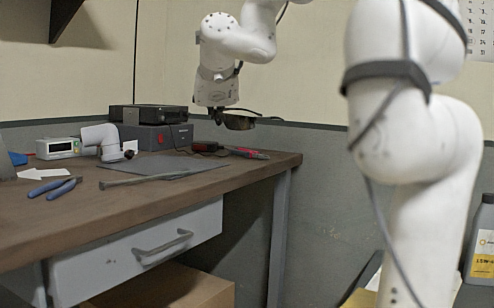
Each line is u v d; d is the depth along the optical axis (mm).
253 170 1004
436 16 382
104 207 619
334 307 1339
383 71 358
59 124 1146
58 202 624
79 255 557
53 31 1048
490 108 1046
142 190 742
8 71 961
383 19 365
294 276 1397
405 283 371
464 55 421
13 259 436
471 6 1030
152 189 754
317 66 1276
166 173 836
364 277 1034
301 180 1346
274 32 771
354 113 405
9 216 530
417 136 354
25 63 1007
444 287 428
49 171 845
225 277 1534
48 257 520
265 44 742
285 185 1287
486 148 1064
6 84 961
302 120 1321
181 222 785
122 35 1333
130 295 1140
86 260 570
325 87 1272
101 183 717
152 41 1476
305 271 1375
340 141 1270
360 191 1257
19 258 444
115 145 968
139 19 1396
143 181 814
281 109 1350
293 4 1286
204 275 1322
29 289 536
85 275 569
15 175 744
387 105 367
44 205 600
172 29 1518
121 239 637
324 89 1274
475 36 1038
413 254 428
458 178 418
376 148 378
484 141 1065
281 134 1360
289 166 1215
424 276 424
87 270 573
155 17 1470
